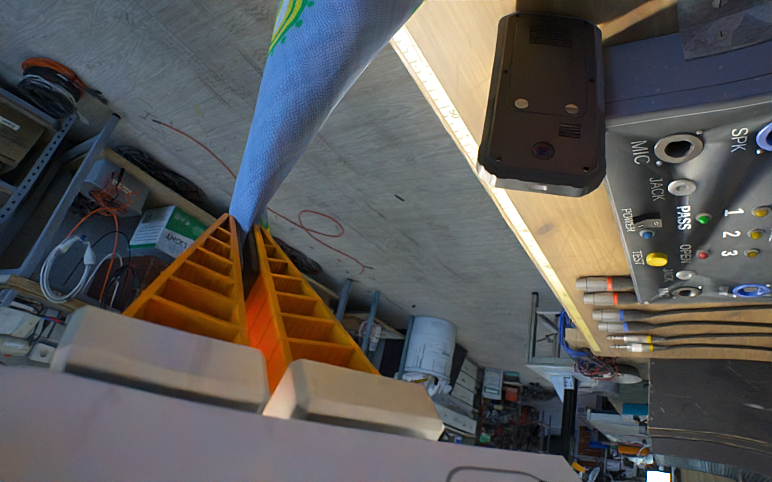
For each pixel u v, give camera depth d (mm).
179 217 2421
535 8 275
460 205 2120
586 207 454
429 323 3800
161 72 1699
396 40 320
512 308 3220
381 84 1532
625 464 5465
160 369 57
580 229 494
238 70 1613
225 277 98
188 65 1637
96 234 2500
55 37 1623
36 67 1730
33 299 1769
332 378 74
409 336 3818
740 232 323
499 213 2112
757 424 768
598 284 576
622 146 274
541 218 490
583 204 451
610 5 260
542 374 2790
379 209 2319
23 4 1521
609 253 527
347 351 95
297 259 3171
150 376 56
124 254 2637
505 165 221
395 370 4190
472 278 2882
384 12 156
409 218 2339
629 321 697
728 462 770
